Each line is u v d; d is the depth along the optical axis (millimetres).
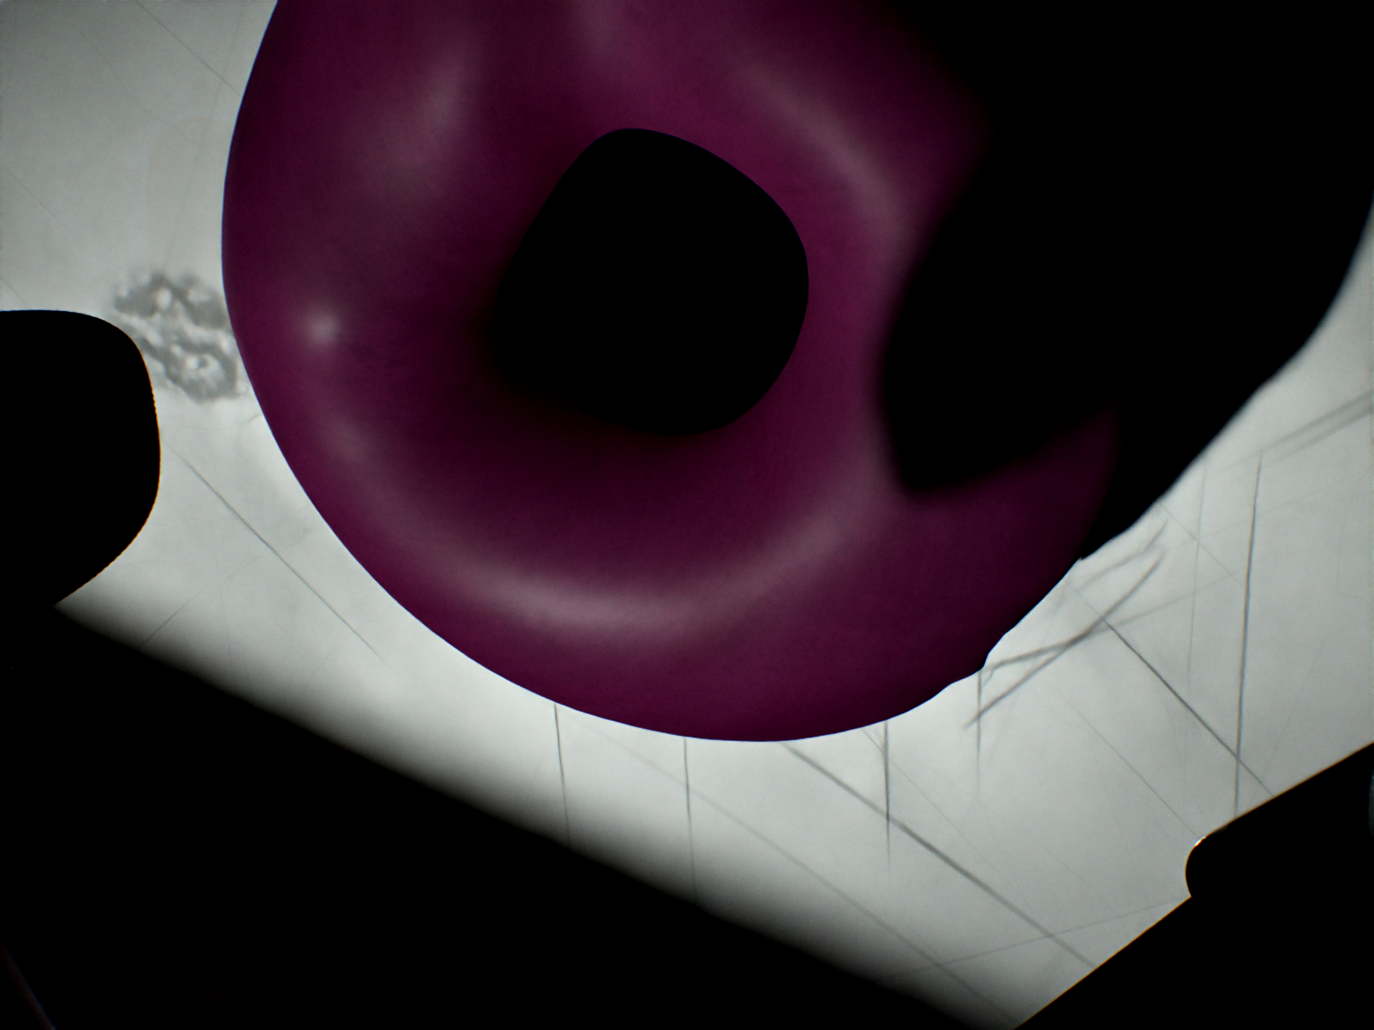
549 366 304
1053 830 329
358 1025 394
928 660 288
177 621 377
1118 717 319
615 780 355
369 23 281
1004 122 258
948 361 266
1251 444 298
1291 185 284
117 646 384
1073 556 279
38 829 407
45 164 355
